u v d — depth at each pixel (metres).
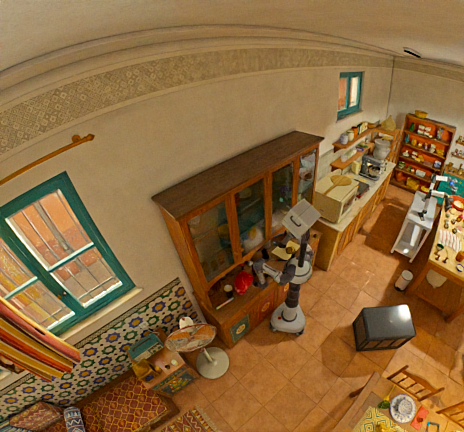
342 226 2.597
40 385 1.324
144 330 1.940
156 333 2.013
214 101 1.412
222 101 1.452
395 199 4.185
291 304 2.147
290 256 2.360
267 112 1.775
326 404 1.768
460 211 2.457
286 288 2.636
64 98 0.842
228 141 1.650
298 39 1.603
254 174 1.482
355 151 3.106
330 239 2.759
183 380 1.937
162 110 1.216
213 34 1.045
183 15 0.609
